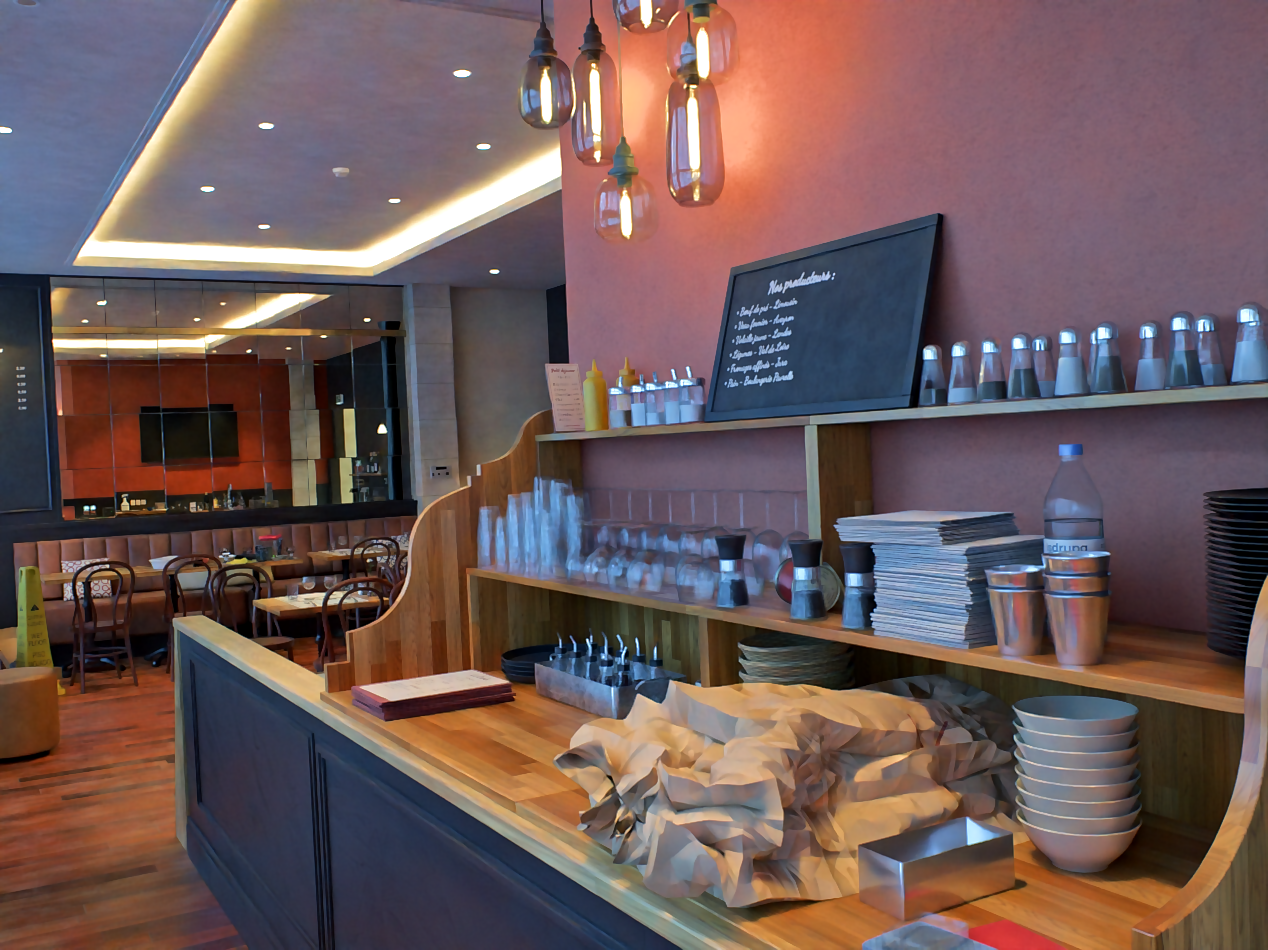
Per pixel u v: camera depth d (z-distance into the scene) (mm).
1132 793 1582
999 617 1594
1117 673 1447
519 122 6697
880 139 2240
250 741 3745
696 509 2849
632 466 3101
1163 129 1728
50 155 6339
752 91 2576
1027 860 1615
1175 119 1711
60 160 6451
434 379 11723
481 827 2125
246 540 10848
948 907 1462
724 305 2645
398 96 6113
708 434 2789
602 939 1727
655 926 1564
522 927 1991
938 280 2130
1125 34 1774
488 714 2672
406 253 10110
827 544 2248
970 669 2092
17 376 9999
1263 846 1098
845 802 1625
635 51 2986
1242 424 1646
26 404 10034
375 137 6875
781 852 1525
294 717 3246
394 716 2654
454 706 2728
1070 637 1506
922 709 1757
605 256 3169
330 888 3005
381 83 5888
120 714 7646
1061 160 1886
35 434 10068
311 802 3085
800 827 1534
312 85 5869
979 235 2042
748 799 1491
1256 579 1412
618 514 3177
